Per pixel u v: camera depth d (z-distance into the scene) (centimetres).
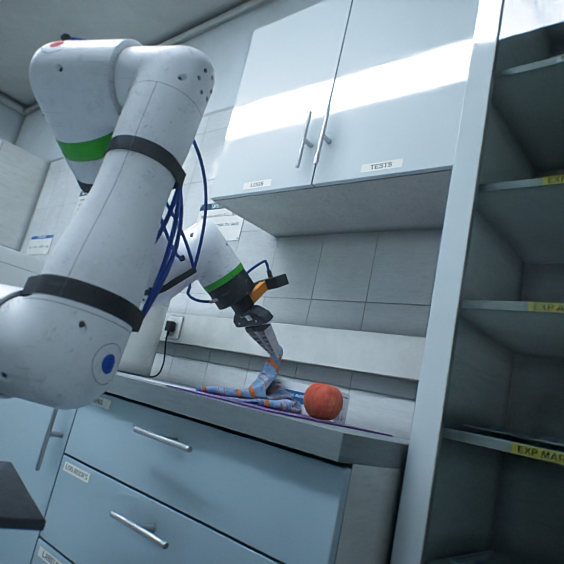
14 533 121.4
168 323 193.8
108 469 106.6
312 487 75.2
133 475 101.0
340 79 139.2
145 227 64.6
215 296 115.4
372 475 78.2
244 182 151.6
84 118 78.4
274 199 148.8
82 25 292.6
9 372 56.8
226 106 229.9
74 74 73.9
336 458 71.8
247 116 161.0
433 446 82.0
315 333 152.8
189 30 270.4
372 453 78.1
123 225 62.4
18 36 317.3
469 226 90.0
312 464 76.4
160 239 101.6
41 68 75.9
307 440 75.7
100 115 76.5
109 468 106.5
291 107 148.7
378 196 131.2
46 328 56.4
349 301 154.3
